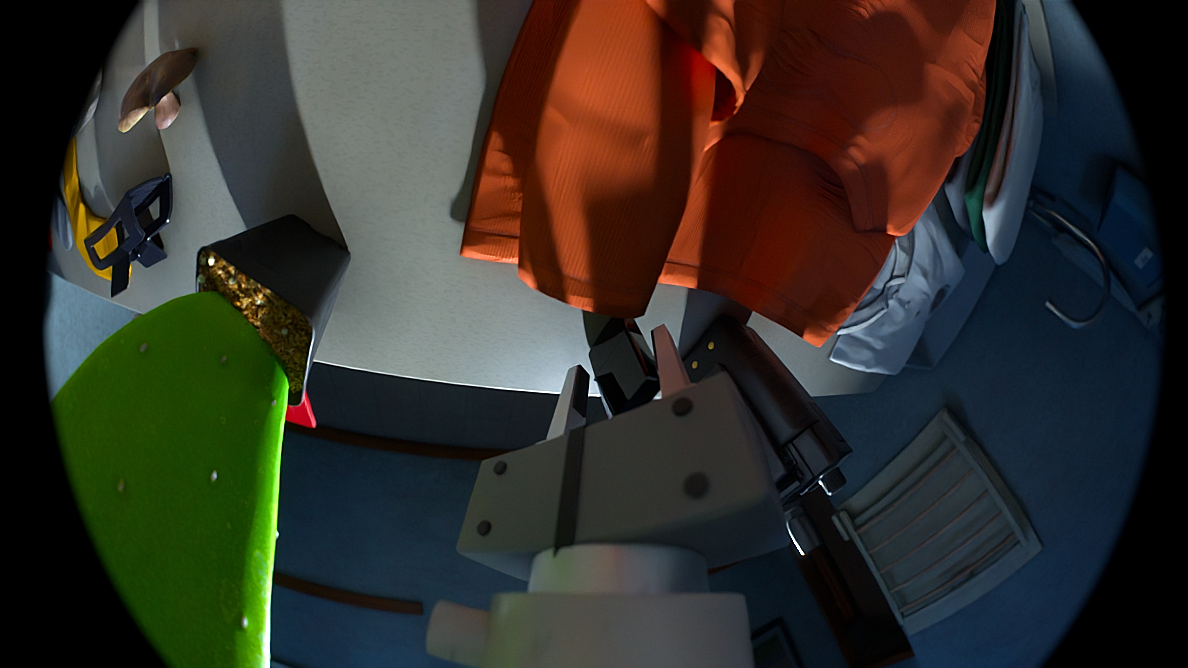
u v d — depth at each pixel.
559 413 0.156
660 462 0.081
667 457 0.081
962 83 0.078
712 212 0.162
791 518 0.132
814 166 0.154
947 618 0.298
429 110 0.108
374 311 0.152
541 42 0.100
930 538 0.484
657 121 0.094
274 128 0.082
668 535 0.068
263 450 0.065
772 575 1.442
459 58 0.098
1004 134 0.108
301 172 0.100
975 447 0.475
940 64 0.076
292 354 0.094
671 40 0.078
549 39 0.100
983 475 0.401
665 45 0.078
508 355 0.193
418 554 1.060
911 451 0.681
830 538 2.278
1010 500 0.302
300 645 0.417
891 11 0.075
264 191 0.096
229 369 0.061
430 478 1.409
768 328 0.241
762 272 0.171
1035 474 0.254
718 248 0.176
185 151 0.057
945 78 0.080
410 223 0.133
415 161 0.118
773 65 0.115
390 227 0.131
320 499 1.013
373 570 0.894
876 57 0.096
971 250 0.555
